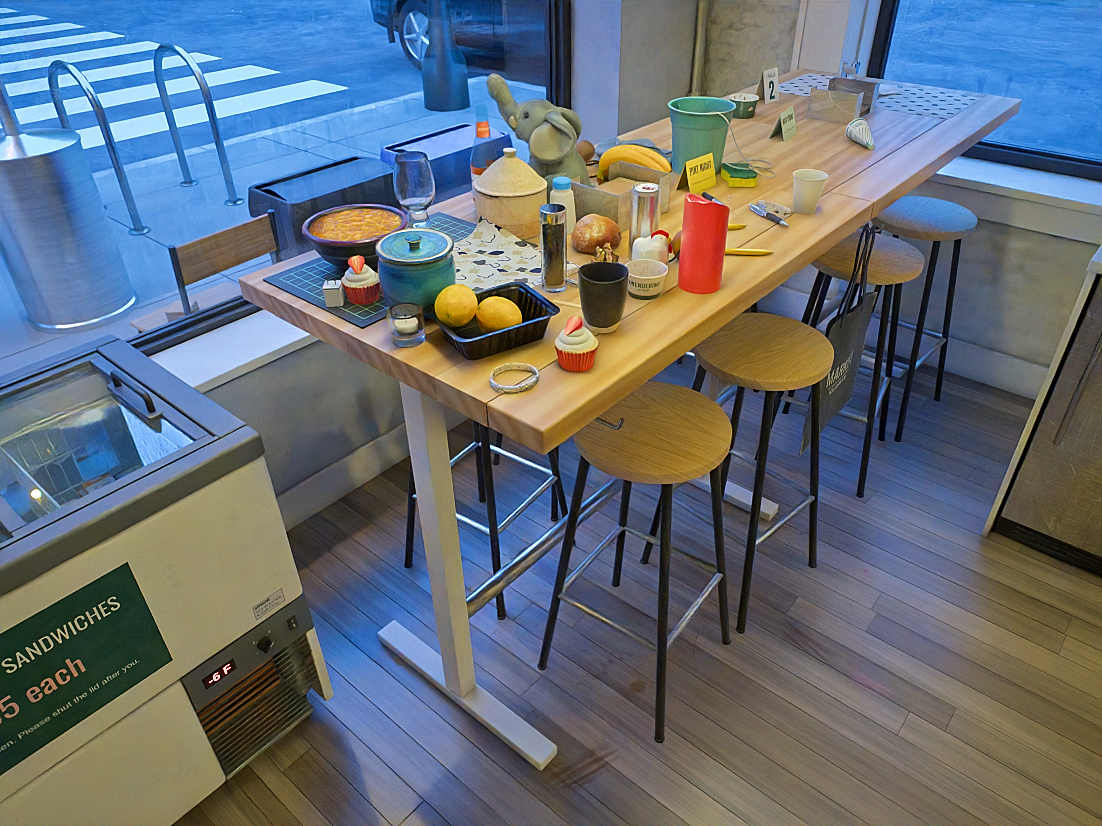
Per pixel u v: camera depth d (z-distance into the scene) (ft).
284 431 7.590
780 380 5.779
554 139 5.616
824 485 8.569
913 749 6.021
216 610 4.941
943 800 5.693
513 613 7.151
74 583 4.137
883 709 6.306
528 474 8.773
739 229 5.486
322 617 7.137
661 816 5.618
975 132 7.390
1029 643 6.821
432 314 4.147
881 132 7.392
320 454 8.055
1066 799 5.690
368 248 4.715
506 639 6.912
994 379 10.075
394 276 4.178
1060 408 6.863
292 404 7.544
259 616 5.239
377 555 7.768
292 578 5.347
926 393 10.020
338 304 4.559
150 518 4.348
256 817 5.641
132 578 4.391
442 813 5.652
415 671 6.648
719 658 6.725
